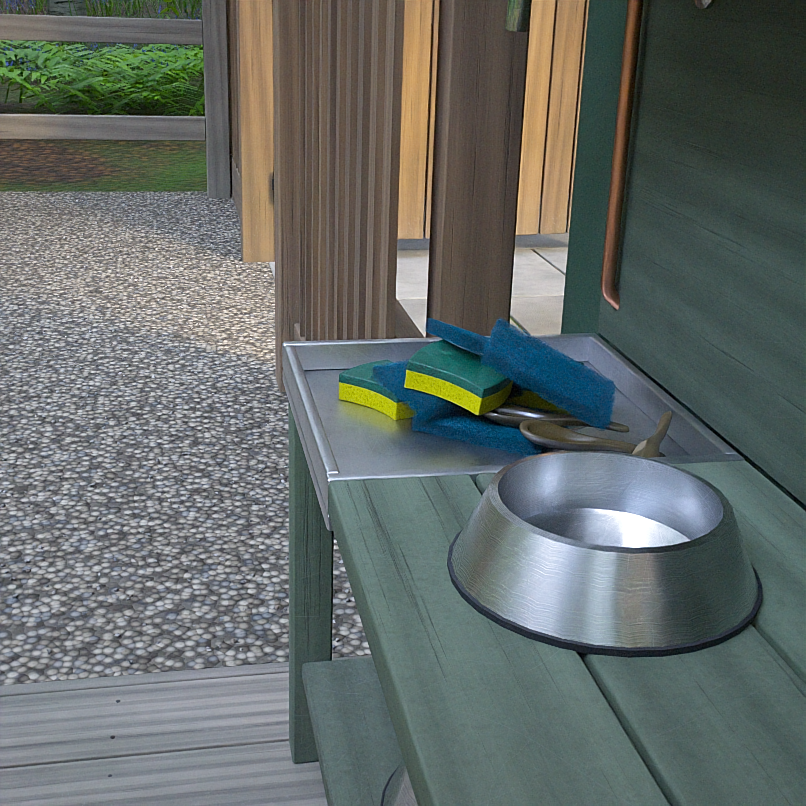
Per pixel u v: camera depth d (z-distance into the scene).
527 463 0.802
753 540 0.822
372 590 0.738
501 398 1.062
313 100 2.037
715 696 0.641
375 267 1.503
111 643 1.583
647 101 1.134
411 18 3.474
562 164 3.779
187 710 1.444
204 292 3.296
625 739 0.602
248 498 2.027
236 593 1.718
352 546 0.796
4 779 1.314
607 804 0.555
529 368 1.026
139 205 4.447
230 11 4.362
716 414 1.014
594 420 1.012
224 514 1.965
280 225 2.412
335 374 1.223
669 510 0.802
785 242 0.891
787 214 0.886
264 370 2.674
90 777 1.321
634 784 0.569
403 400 1.079
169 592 1.715
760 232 0.927
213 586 1.736
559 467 0.817
